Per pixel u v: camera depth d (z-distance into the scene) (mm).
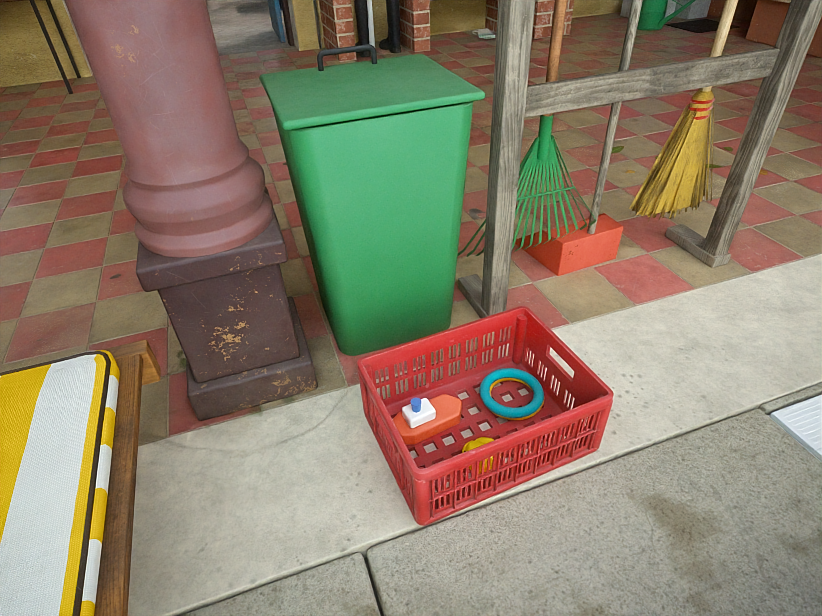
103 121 2789
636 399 1165
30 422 725
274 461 1074
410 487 937
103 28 741
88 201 2046
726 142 2257
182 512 992
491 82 3071
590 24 4194
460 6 4069
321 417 1159
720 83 1205
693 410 1135
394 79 1061
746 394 1164
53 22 3305
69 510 628
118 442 751
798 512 947
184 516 986
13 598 547
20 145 2555
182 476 1054
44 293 1571
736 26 3923
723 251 1526
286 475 1047
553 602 845
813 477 1000
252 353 1125
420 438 1071
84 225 1894
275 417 1164
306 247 1718
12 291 1586
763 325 1338
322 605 854
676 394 1172
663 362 1250
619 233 1541
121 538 637
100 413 743
